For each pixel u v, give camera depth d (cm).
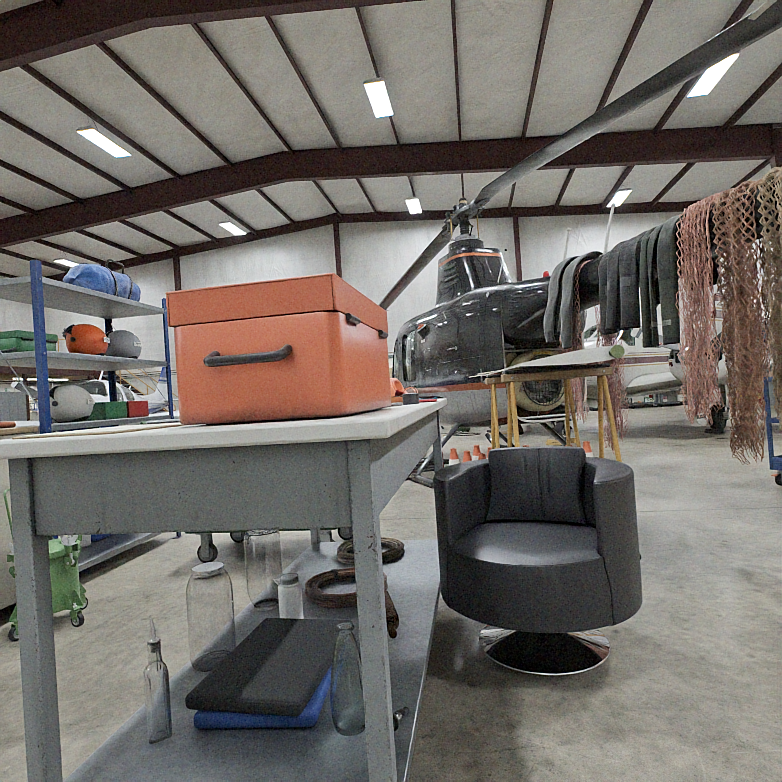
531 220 1798.3
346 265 1902.3
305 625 150.9
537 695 161.7
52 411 313.0
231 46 966.0
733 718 144.8
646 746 136.1
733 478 471.0
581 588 157.2
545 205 1766.1
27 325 2064.7
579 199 1702.9
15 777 140.7
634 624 204.1
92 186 1419.5
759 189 282.9
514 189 1593.6
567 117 1194.7
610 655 182.3
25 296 310.9
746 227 298.6
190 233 1861.4
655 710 150.6
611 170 1478.3
